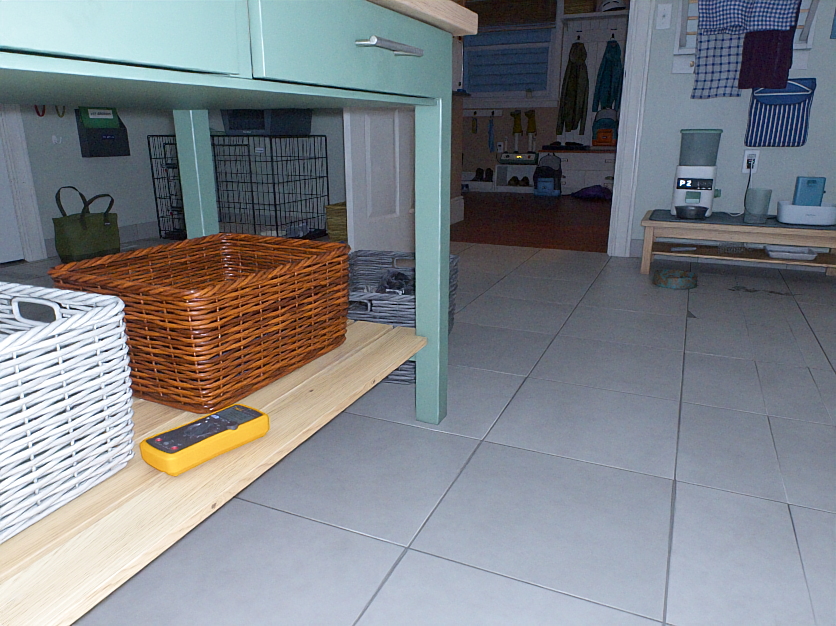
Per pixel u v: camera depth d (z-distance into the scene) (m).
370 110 2.838
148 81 0.601
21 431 0.693
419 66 1.104
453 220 4.532
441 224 1.311
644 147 3.178
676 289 2.675
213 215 1.603
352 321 1.516
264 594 0.922
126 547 0.693
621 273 2.971
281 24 0.738
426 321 1.382
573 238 3.919
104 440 0.816
